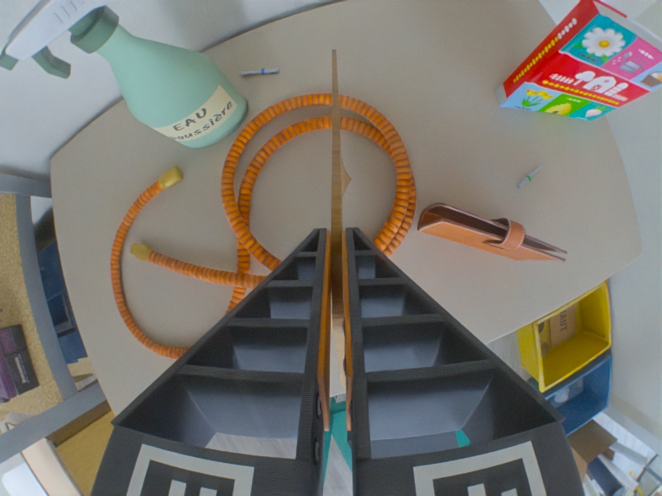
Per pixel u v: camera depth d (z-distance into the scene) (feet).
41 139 1.036
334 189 0.367
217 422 0.187
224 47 1.086
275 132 1.077
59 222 1.173
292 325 0.196
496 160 1.019
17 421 4.556
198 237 1.106
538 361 2.881
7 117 0.709
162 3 0.750
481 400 0.167
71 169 1.161
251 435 0.195
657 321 1.906
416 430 0.187
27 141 0.961
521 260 0.965
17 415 4.528
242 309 0.212
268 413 0.174
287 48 1.067
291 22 1.063
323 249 0.284
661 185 1.608
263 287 0.234
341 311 0.302
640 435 1.921
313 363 0.165
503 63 1.002
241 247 1.044
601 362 2.779
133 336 1.143
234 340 0.204
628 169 2.054
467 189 1.031
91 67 0.853
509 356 3.558
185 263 1.065
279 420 0.179
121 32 0.441
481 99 1.016
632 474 3.186
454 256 1.040
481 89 1.015
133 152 1.125
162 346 1.095
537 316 1.017
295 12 1.105
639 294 2.236
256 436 0.195
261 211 1.086
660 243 1.786
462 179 1.032
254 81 1.079
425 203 1.044
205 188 1.101
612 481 1.661
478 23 1.002
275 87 1.074
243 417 0.179
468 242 0.964
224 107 0.906
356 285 0.231
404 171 0.954
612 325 2.837
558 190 0.999
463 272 1.039
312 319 0.199
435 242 1.044
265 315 0.242
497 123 1.014
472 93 1.018
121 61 0.513
